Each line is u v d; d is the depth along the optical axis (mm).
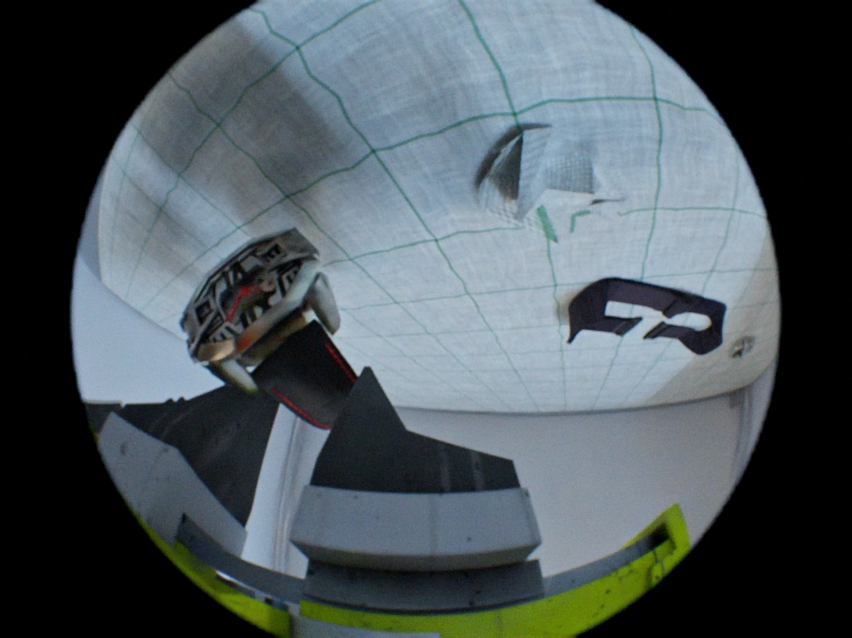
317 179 114
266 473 725
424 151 97
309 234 151
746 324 138
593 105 65
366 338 288
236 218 142
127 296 348
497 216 114
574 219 111
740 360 202
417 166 104
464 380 379
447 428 670
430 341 268
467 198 115
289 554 647
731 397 345
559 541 425
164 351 507
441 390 456
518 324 211
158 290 276
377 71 69
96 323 308
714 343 148
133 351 420
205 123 81
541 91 67
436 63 65
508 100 73
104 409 80
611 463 462
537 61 58
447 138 91
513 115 78
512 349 257
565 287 159
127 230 153
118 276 263
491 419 634
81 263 226
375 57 64
